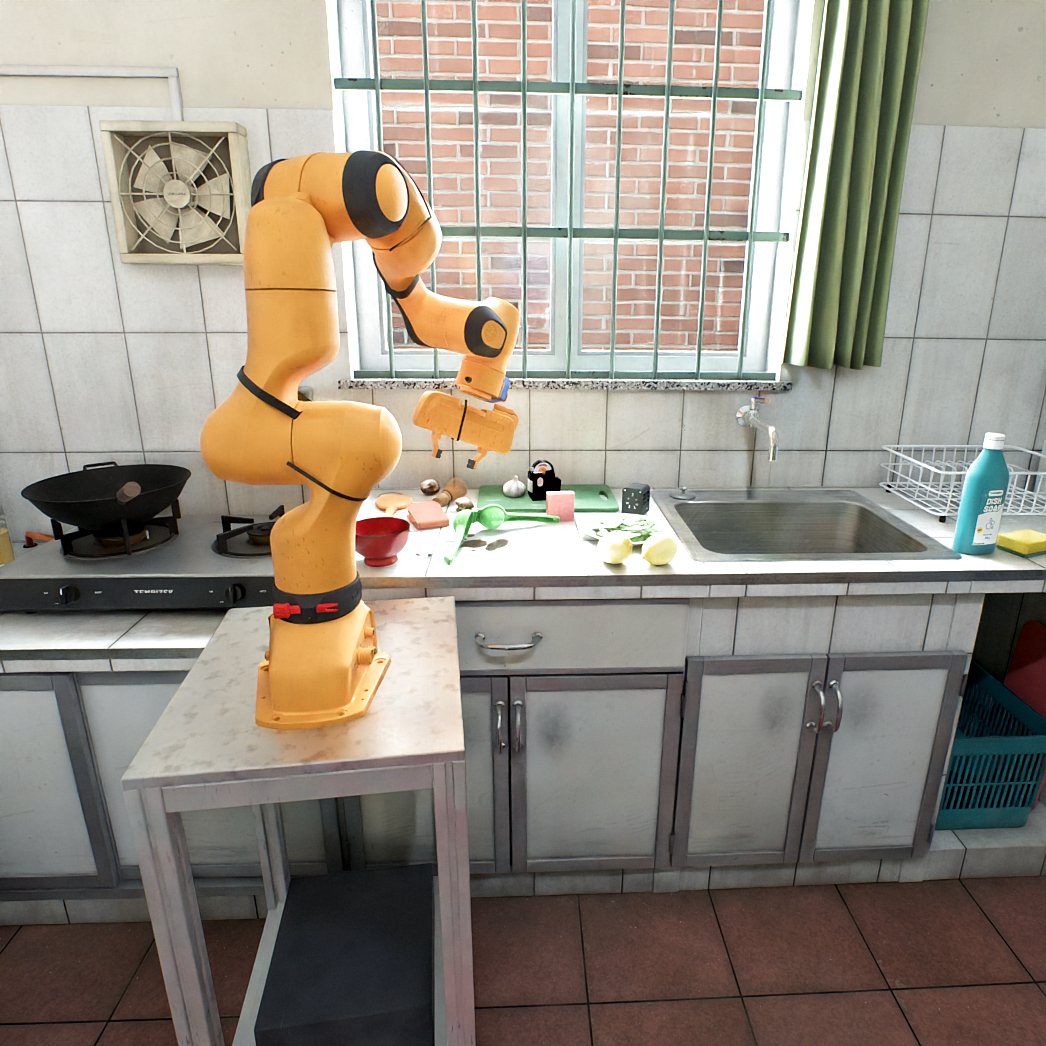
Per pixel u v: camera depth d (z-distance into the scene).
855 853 1.525
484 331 1.231
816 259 1.615
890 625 1.385
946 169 1.660
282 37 1.520
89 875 1.426
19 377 1.698
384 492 1.787
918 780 1.483
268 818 1.280
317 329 0.843
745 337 1.877
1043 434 1.880
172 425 1.752
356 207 0.845
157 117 1.547
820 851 1.518
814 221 1.612
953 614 1.383
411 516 1.543
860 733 1.439
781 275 1.767
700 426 1.820
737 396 1.801
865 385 1.808
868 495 1.804
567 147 1.705
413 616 1.171
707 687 1.387
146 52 1.515
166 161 1.569
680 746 1.423
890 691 1.412
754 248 1.808
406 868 1.303
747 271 1.724
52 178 1.572
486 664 1.340
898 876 1.584
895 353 1.787
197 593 1.382
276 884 1.334
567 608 1.313
